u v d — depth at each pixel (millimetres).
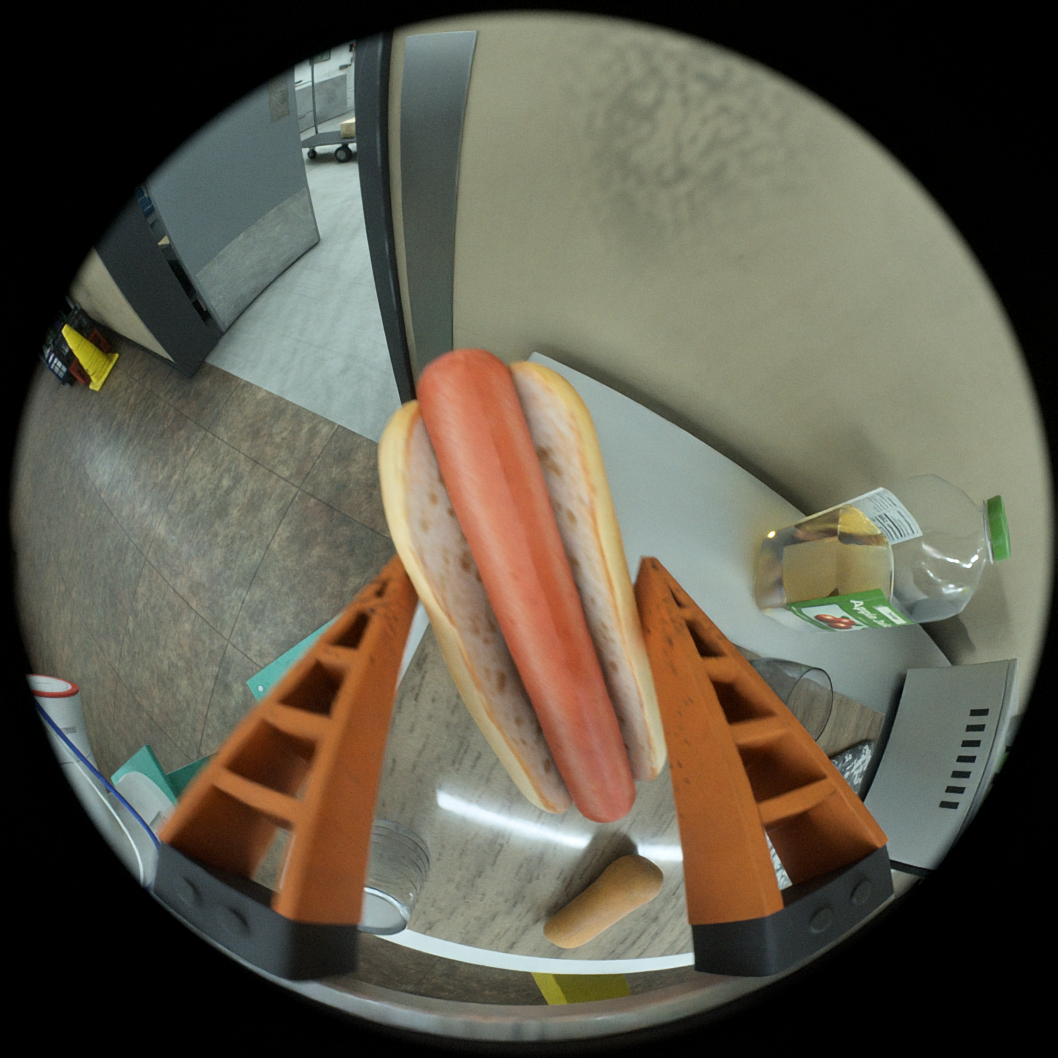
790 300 196
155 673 871
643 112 110
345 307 1343
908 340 145
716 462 365
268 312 1284
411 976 695
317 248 1414
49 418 805
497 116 140
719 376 309
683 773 57
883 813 237
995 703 132
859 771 305
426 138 165
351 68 1331
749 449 375
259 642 1016
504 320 367
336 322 1319
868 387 211
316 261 1390
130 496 984
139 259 455
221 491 1093
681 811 54
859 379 211
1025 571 139
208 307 1019
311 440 1196
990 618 255
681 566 332
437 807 250
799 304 194
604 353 355
